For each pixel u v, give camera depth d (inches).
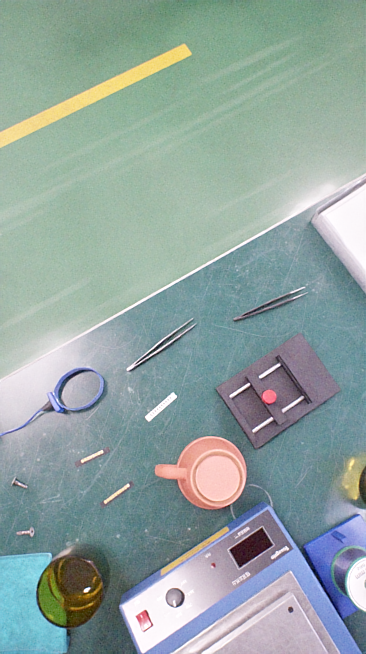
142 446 26.45
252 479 26.30
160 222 61.13
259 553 23.09
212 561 23.24
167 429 26.70
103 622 24.48
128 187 62.01
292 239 29.49
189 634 21.97
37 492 25.71
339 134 64.96
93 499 25.75
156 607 22.60
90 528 25.43
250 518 23.99
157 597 22.81
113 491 25.88
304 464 26.58
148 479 26.08
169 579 23.13
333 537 25.51
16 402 26.70
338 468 26.61
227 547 23.45
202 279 28.69
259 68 66.74
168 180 62.46
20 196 61.14
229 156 63.57
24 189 61.38
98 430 26.54
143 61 66.24
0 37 66.16
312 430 27.01
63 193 61.47
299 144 64.38
